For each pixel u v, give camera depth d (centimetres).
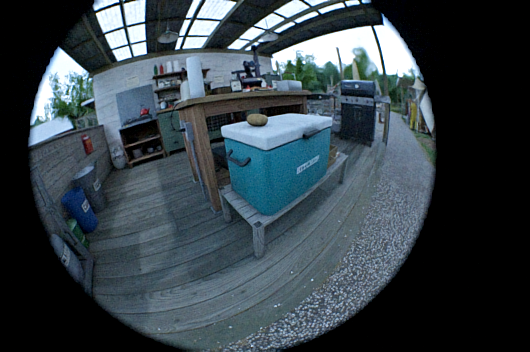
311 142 61.8
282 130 51.0
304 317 24.2
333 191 104.0
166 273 55.8
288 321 24.9
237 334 22.2
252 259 64.8
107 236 74.8
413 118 245.8
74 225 50.1
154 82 257.5
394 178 83.5
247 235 83.1
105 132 226.1
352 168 128.3
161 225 95.6
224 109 92.7
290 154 55.1
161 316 27.7
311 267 50.4
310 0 112.8
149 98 261.3
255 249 62.8
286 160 54.7
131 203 123.8
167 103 262.6
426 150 83.7
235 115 369.7
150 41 201.7
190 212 110.3
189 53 274.4
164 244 77.6
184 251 73.0
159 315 27.9
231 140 69.9
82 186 88.0
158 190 147.4
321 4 110.1
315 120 63.7
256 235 56.6
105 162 206.5
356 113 177.9
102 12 56.3
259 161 52.9
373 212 65.0
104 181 180.9
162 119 235.5
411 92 369.0
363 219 64.6
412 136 161.7
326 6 106.3
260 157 51.8
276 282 48.1
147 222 98.1
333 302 25.3
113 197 134.2
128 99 237.4
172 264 62.7
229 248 74.4
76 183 82.9
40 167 35.3
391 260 23.7
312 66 4754.6
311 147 62.8
